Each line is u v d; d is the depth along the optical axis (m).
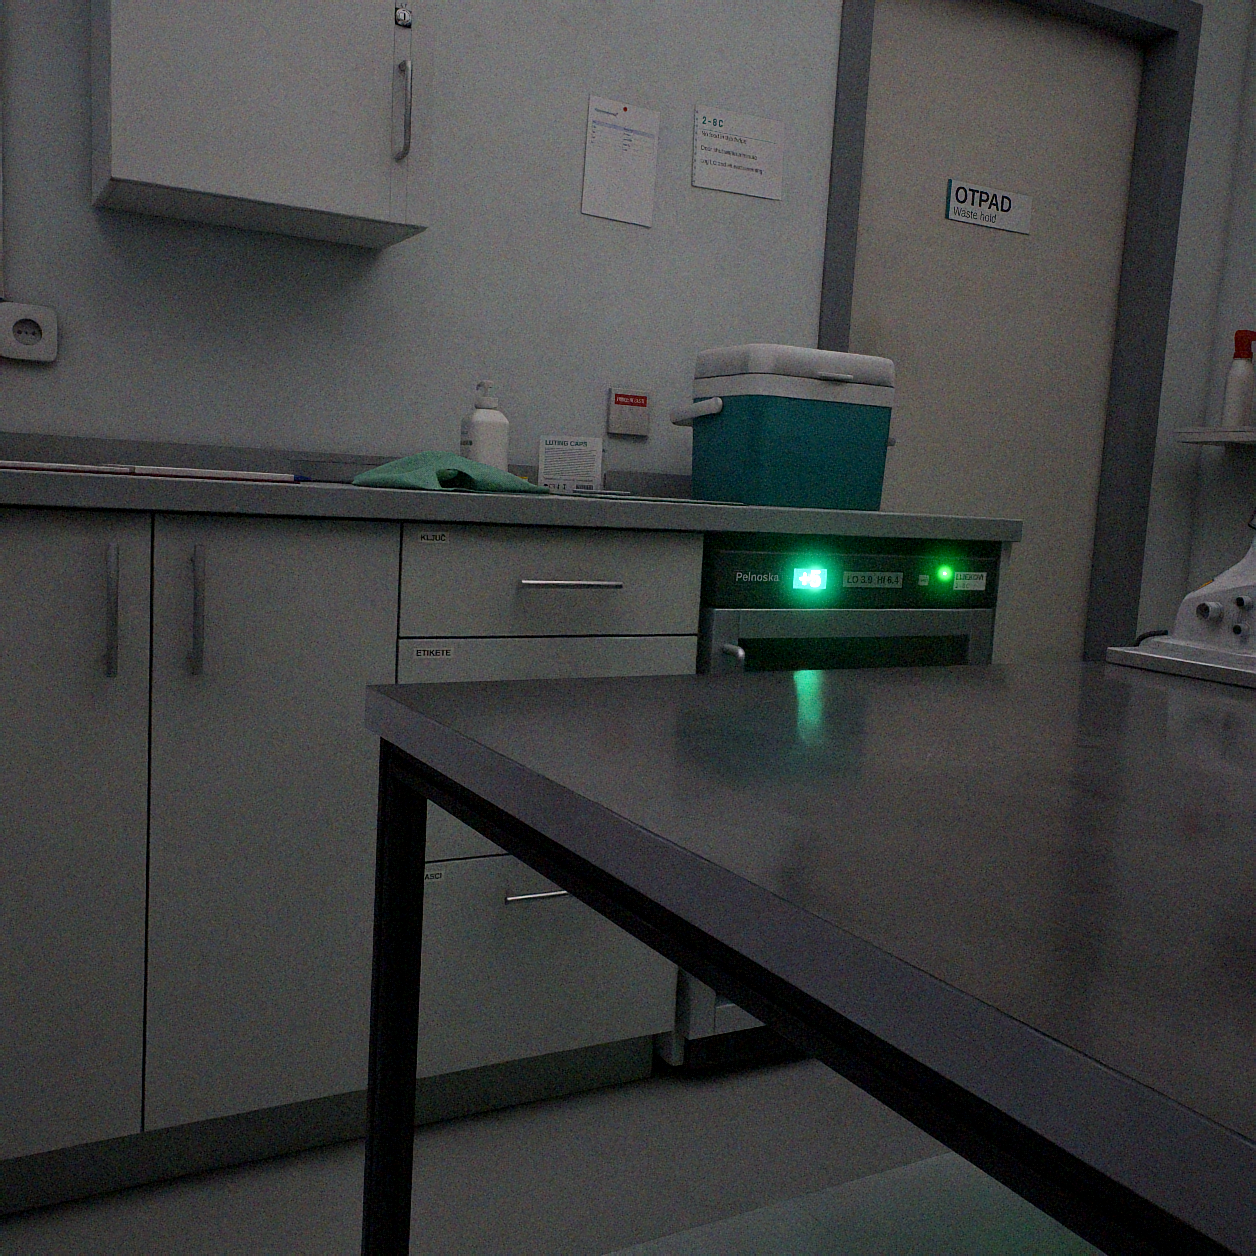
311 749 1.581
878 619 1.970
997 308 2.946
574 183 2.304
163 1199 1.580
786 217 2.532
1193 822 0.700
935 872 0.577
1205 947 0.498
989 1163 0.442
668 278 2.421
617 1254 1.139
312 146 1.852
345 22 1.854
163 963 1.526
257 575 1.522
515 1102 1.855
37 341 1.915
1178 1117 0.366
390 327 2.173
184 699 1.499
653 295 2.410
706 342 2.479
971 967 0.461
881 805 0.698
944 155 2.815
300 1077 1.628
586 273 2.337
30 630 1.411
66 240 1.919
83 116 1.910
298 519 1.538
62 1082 1.488
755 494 2.108
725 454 2.158
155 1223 1.530
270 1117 1.678
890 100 2.726
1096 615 3.186
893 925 0.502
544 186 2.276
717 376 2.185
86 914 1.477
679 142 2.396
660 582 1.796
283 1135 1.690
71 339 1.938
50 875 1.453
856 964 0.487
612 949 1.833
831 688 1.118
